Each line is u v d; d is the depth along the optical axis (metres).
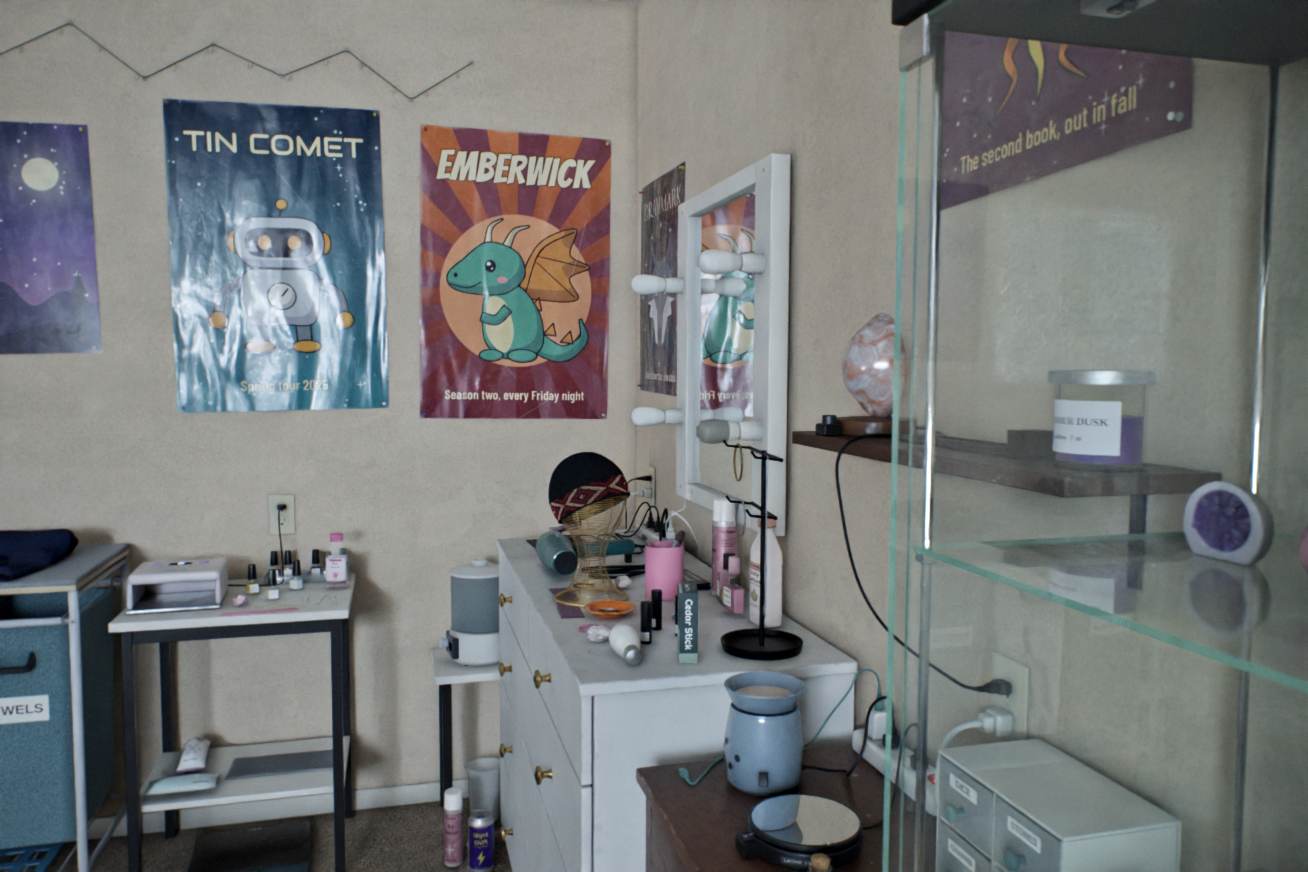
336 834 2.471
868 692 1.557
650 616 1.647
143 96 2.627
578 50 2.927
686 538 2.528
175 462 2.710
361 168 2.786
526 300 2.935
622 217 2.997
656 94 2.757
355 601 2.865
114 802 2.729
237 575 2.773
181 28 2.640
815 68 1.721
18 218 2.567
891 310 1.469
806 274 1.770
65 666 2.269
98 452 2.657
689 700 1.500
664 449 2.724
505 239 2.906
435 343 2.873
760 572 1.616
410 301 2.848
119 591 2.695
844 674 1.567
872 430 1.294
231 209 2.702
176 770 2.528
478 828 2.510
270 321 2.748
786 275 1.817
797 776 1.305
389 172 2.808
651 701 1.483
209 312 2.705
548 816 1.814
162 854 2.629
